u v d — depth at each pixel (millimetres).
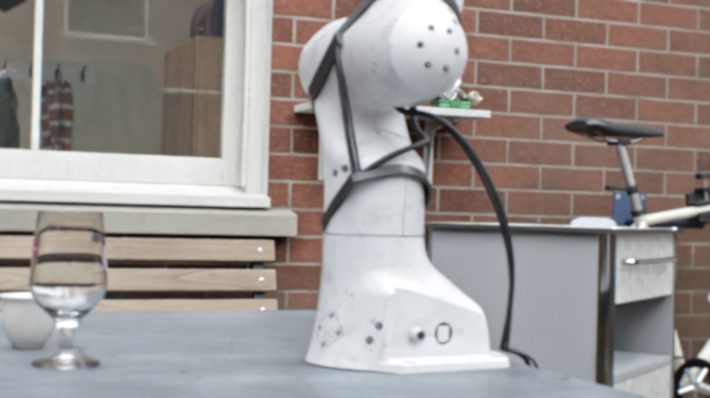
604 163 3536
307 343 1439
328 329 1231
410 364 1190
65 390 1024
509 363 1297
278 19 3146
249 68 3162
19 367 1161
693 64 3661
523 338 2189
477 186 3372
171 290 2927
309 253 3177
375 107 1256
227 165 3210
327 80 1271
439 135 3327
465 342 1256
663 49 3618
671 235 2454
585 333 2128
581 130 3090
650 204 3598
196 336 1484
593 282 2123
